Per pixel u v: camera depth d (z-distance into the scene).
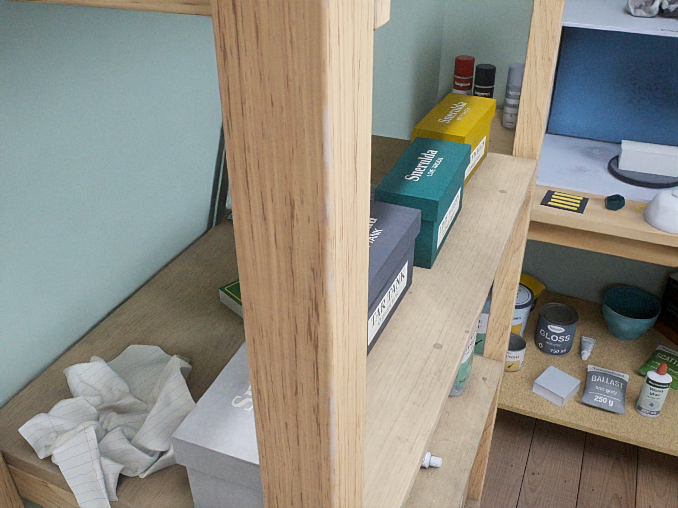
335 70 0.214
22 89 0.567
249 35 0.214
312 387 0.289
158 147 0.764
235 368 0.505
